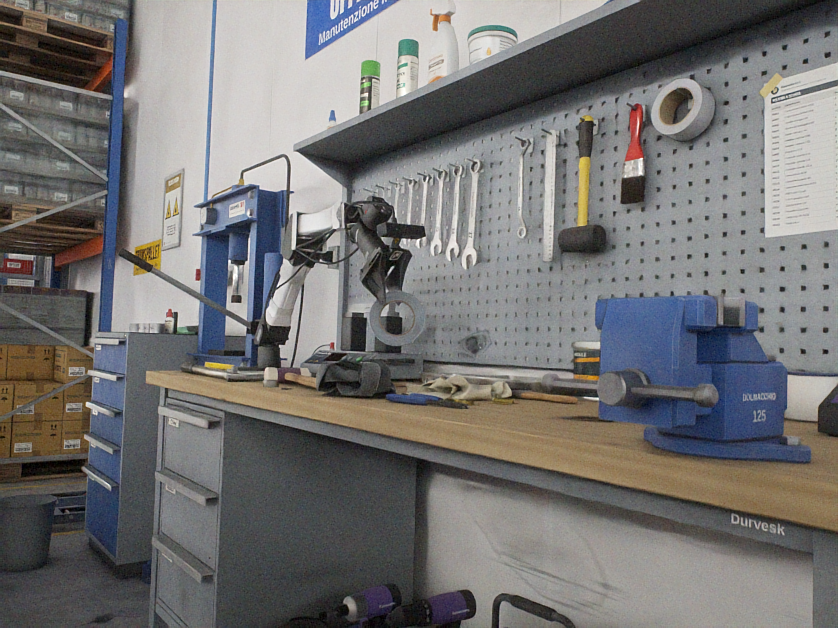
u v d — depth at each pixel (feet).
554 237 5.767
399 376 6.487
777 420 2.522
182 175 13.579
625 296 5.187
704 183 4.724
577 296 5.542
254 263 8.436
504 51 5.219
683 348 2.158
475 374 6.328
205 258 9.756
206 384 5.729
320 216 5.860
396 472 6.742
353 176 8.350
